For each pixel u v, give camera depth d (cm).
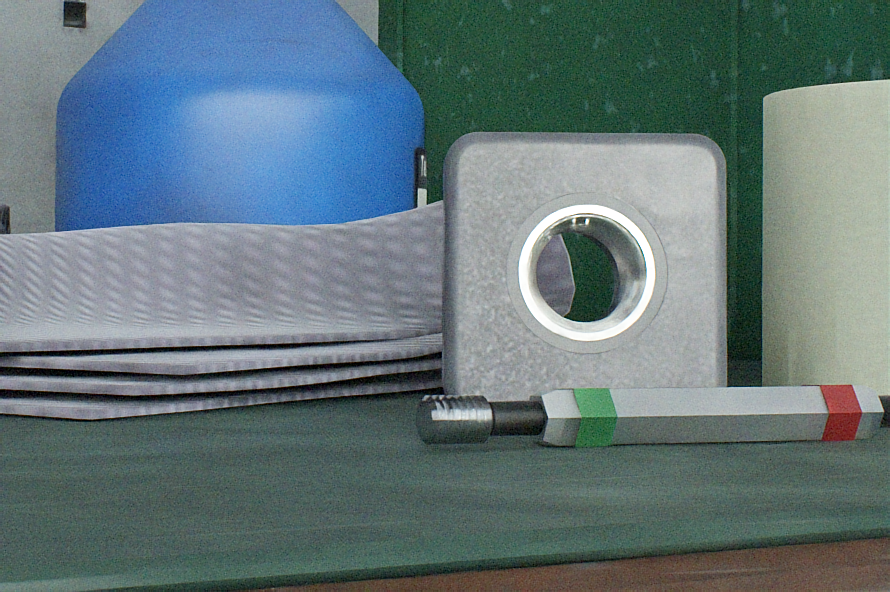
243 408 37.8
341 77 55.5
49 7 86.5
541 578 21.0
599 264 62.6
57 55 86.6
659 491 24.8
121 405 35.5
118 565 18.8
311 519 21.8
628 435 30.8
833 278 39.1
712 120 59.4
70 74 86.9
